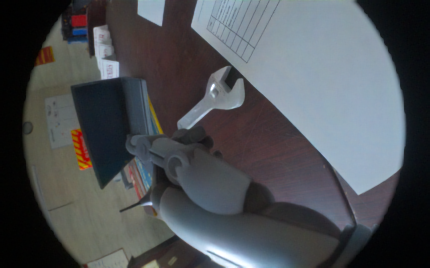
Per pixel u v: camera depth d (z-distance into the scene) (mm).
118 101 618
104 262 2688
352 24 102
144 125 517
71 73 3444
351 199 132
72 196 2896
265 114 186
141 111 507
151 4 318
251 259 65
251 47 175
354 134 121
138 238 3173
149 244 3220
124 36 563
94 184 3181
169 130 425
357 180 125
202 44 240
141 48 447
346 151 128
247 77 189
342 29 108
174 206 90
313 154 153
